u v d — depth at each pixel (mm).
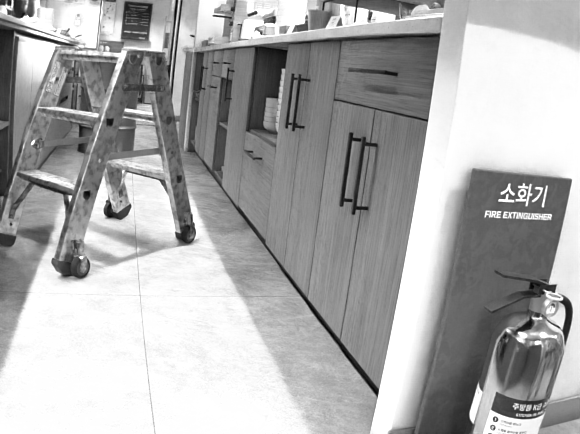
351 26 1334
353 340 1313
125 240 2210
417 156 1066
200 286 1857
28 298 1551
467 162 944
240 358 1419
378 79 1240
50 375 1186
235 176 2686
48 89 1950
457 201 959
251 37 2426
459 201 960
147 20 9210
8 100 2225
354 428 1172
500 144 957
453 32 908
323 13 1658
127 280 1813
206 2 4358
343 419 1202
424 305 997
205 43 4148
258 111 2506
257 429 1127
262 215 2168
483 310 1010
